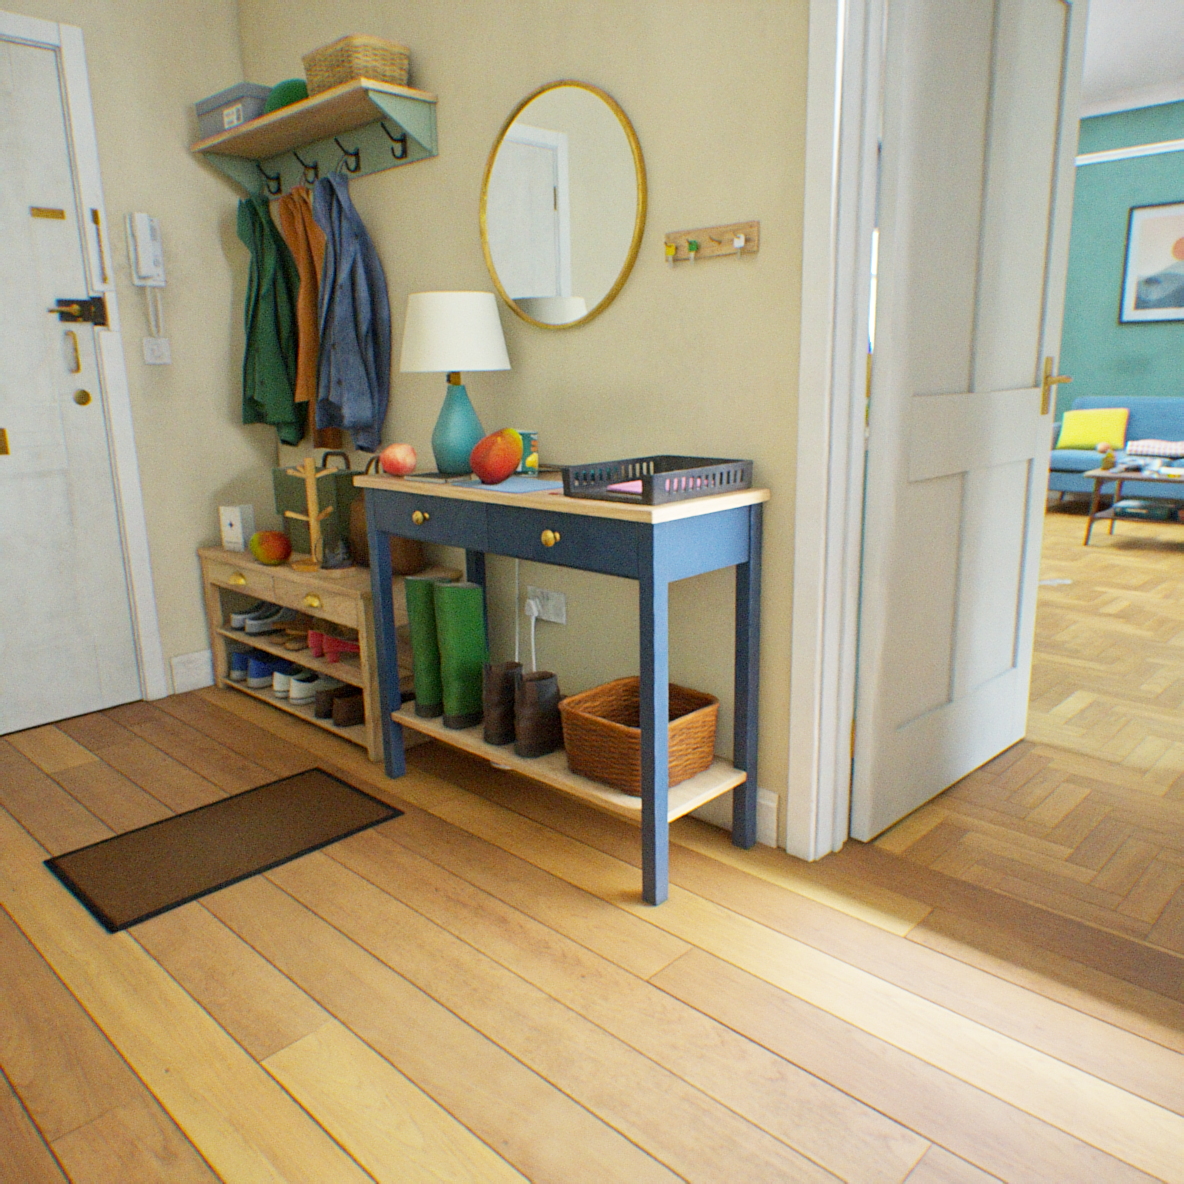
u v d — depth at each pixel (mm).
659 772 1886
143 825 2345
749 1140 1354
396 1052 1545
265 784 2550
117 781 2604
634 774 1995
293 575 2810
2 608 2910
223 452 3321
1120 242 6797
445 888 2030
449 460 2398
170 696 3285
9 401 2843
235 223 3237
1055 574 4834
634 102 2090
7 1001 1692
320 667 2828
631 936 1845
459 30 2430
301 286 2989
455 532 2191
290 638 3091
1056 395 7274
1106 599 4315
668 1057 1520
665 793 1910
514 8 2286
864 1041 1546
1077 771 2534
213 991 1708
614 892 2000
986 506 2379
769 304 1944
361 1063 1521
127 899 2003
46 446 2922
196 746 2837
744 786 2132
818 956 1770
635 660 2390
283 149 3019
